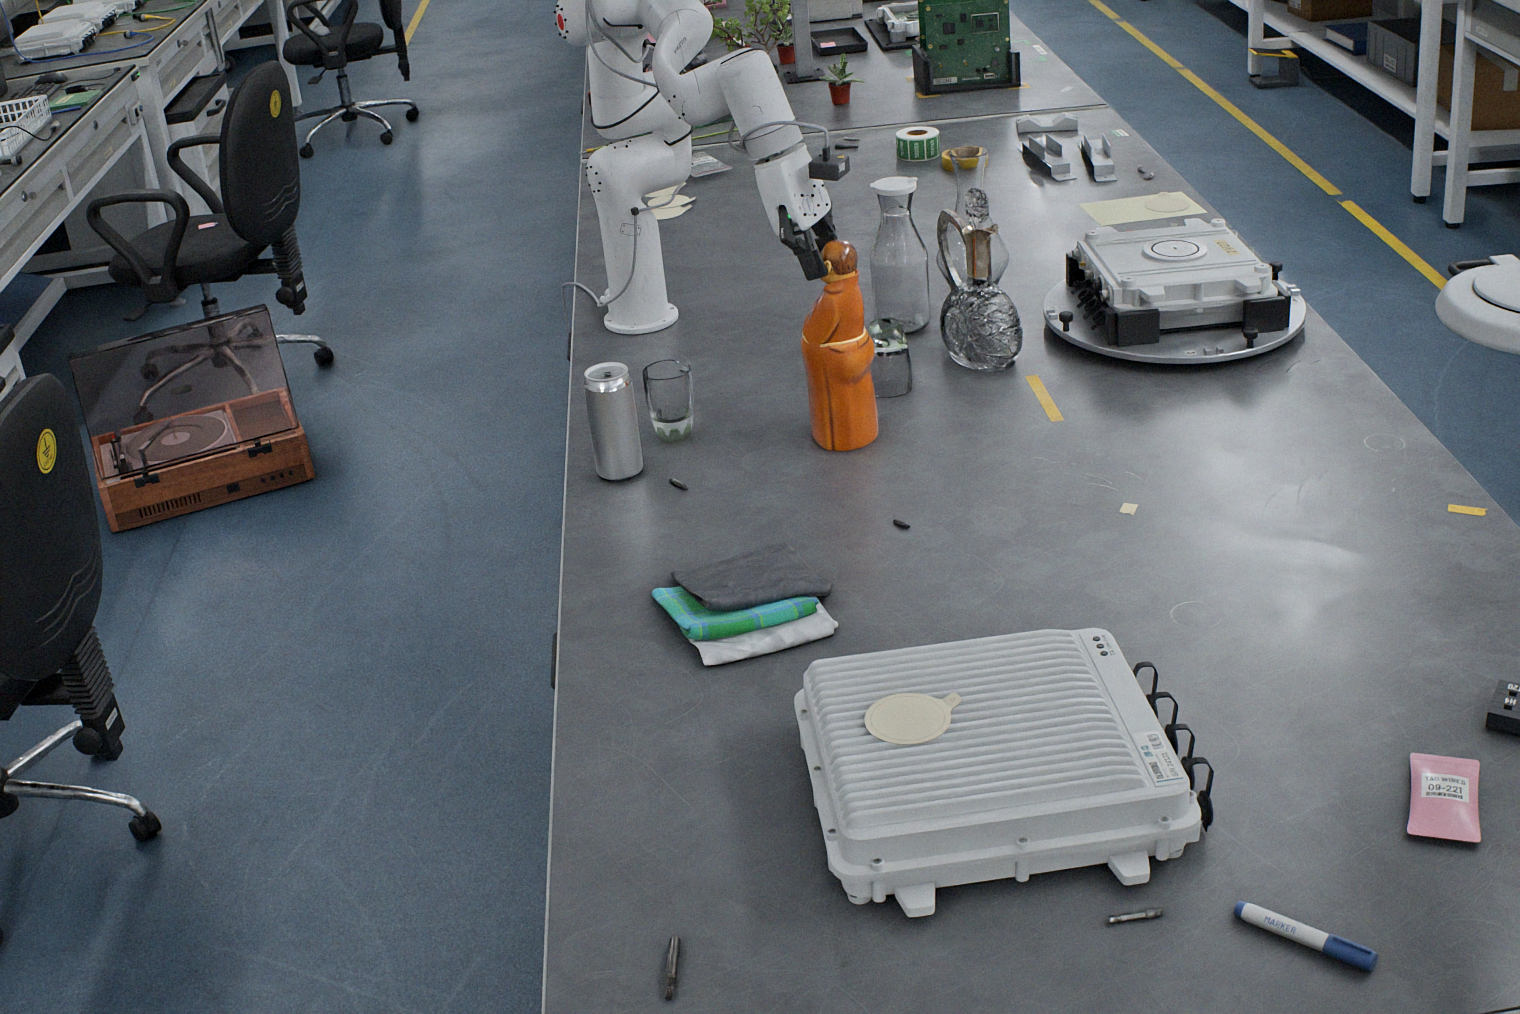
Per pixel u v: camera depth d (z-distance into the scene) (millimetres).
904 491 2229
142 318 5674
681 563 2131
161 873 3034
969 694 1657
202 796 3232
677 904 1577
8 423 2601
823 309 2257
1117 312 2465
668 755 1784
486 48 8696
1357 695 1724
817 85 4075
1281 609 1882
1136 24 7733
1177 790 1504
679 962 1508
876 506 2202
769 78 2159
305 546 4085
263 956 2810
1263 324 2468
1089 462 2240
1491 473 3735
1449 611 1835
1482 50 5464
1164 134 6188
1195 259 2517
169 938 2873
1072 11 8075
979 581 2013
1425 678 1733
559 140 6958
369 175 6847
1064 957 1453
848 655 1909
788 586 1991
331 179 6868
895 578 2041
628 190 2690
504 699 3414
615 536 2212
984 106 3770
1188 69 6960
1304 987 1379
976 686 1659
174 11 6193
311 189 6777
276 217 4650
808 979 1470
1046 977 1435
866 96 3941
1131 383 2436
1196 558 1999
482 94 7819
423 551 3994
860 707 1656
